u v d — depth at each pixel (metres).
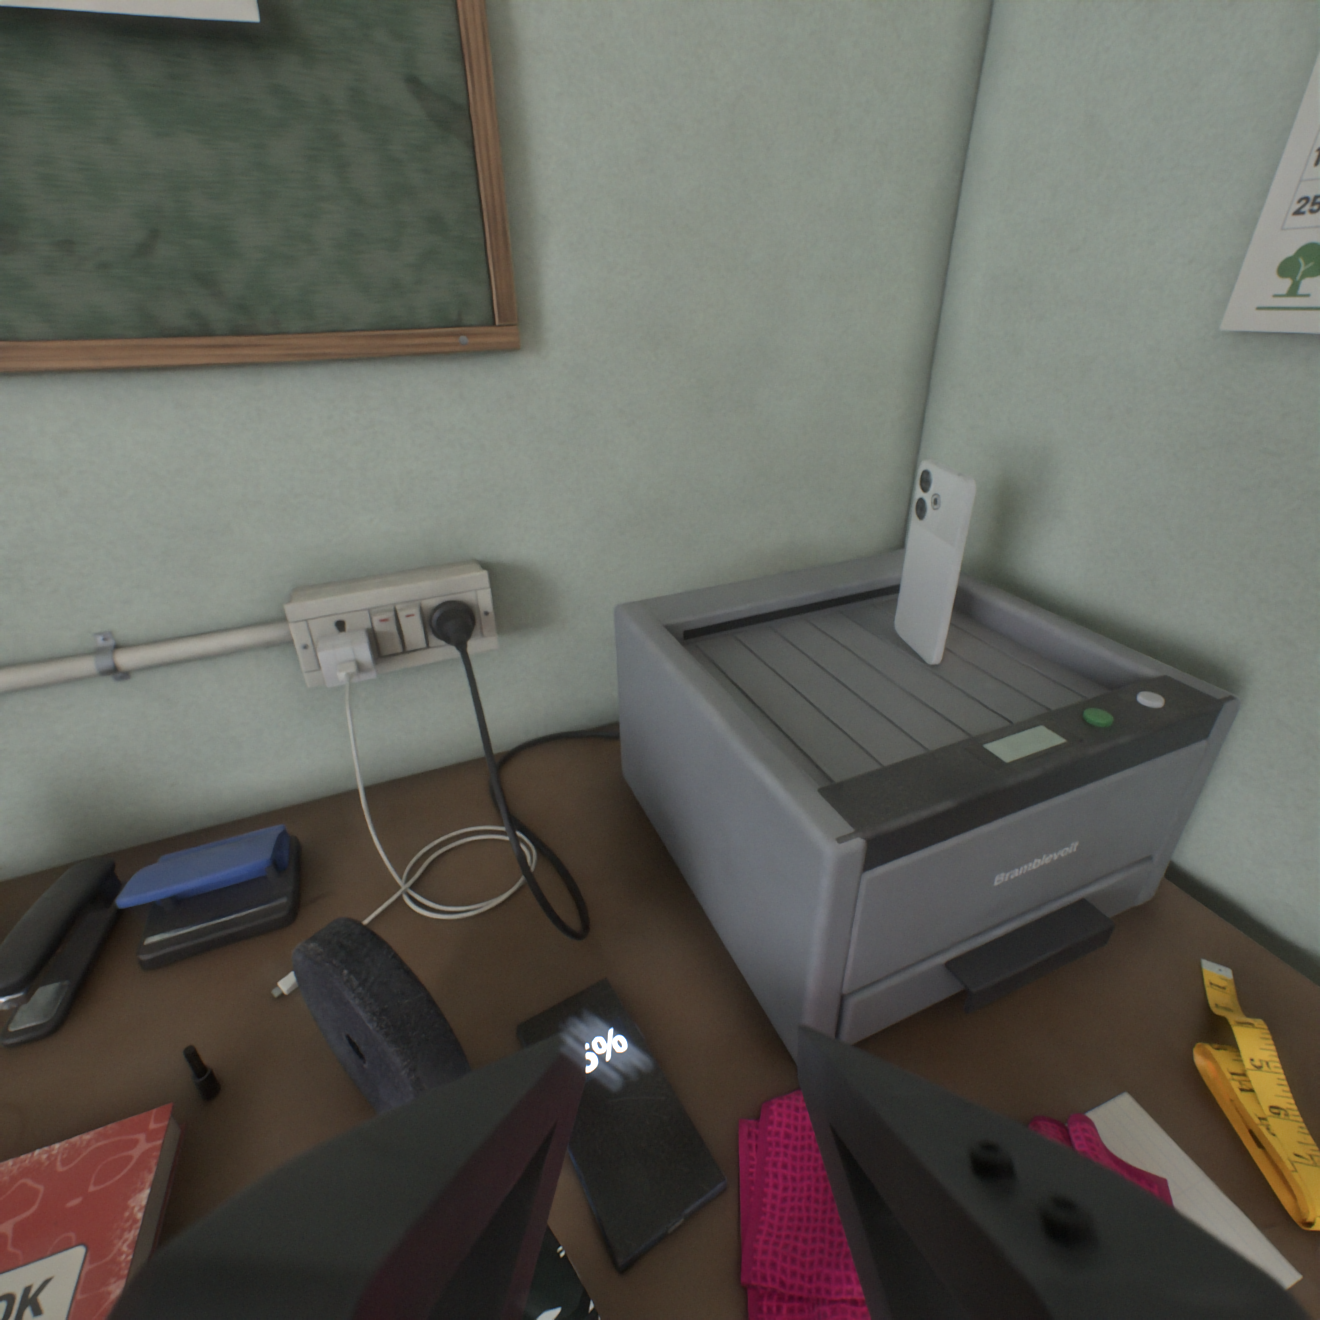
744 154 0.635
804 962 0.428
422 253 0.553
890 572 0.725
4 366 0.479
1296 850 0.570
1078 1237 0.059
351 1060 0.436
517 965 0.551
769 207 0.665
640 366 0.680
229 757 0.677
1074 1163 0.072
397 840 0.677
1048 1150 0.075
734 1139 0.438
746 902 0.497
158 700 0.628
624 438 0.705
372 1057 0.393
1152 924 0.579
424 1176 0.070
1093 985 0.530
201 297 0.509
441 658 0.672
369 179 0.519
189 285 0.503
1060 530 0.705
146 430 0.540
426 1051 0.374
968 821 0.420
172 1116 0.456
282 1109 0.458
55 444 0.522
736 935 0.529
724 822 0.505
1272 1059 0.447
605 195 0.602
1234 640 0.579
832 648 0.637
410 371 0.598
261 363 0.552
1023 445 0.725
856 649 0.634
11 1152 0.441
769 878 0.452
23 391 0.503
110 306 0.491
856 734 0.517
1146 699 0.492
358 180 0.517
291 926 0.587
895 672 0.597
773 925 0.461
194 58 0.458
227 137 0.479
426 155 0.527
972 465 0.792
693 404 0.720
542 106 0.557
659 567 0.787
